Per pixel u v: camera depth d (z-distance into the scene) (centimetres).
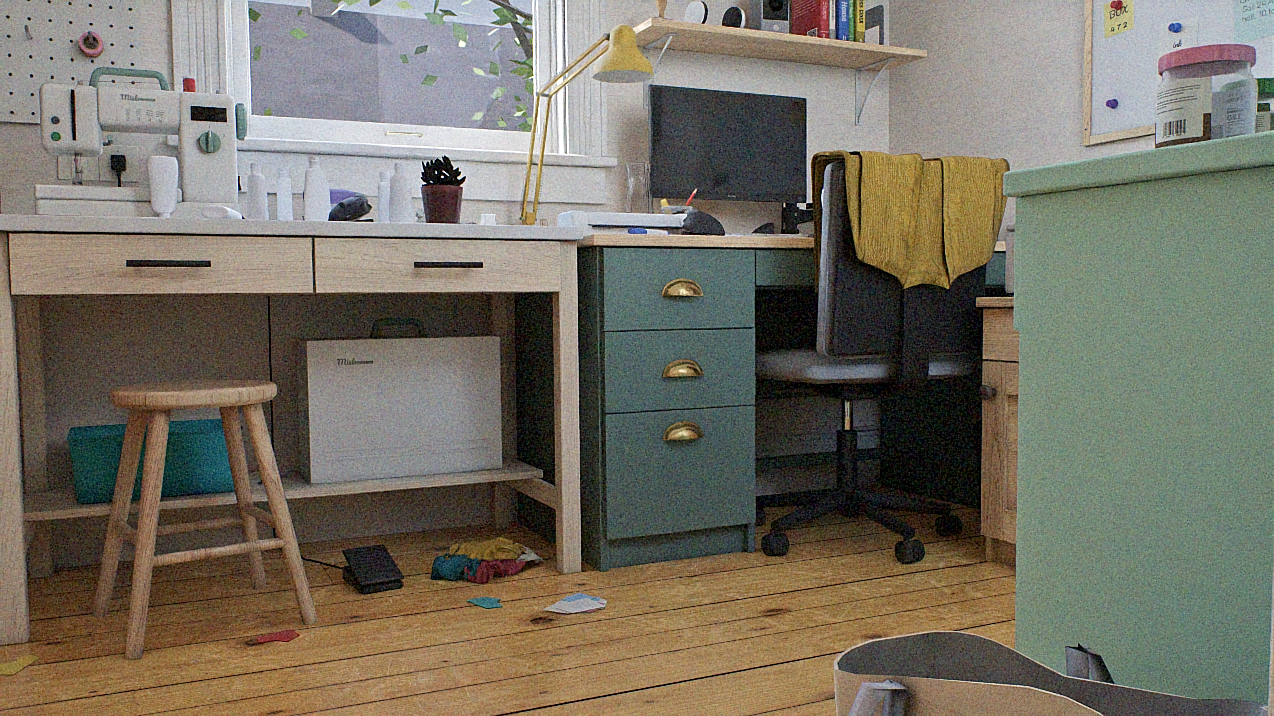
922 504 257.6
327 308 260.1
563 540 226.2
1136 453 87.4
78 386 237.5
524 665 170.2
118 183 236.6
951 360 242.6
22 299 223.1
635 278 226.2
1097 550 91.5
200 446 219.9
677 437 230.0
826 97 320.0
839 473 256.2
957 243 225.9
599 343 225.3
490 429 249.7
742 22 284.3
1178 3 235.2
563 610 199.2
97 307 238.3
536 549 249.9
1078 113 263.0
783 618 193.9
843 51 300.4
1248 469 78.4
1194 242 81.9
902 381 229.9
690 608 200.8
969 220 226.8
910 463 317.2
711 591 212.3
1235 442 79.3
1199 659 82.7
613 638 183.4
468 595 211.2
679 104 277.7
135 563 177.0
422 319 270.5
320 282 200.0
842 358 229.2
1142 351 86.6
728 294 236.2
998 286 273.1
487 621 193.9
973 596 206.7
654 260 227.9
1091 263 91.0
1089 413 91.7
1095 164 88.8
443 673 166.9
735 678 163.4
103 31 233.9
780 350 260.9
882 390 236.2
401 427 240.6
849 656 87.5
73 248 181.9
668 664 170.0
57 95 203.1
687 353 232.6
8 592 181.8
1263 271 76.8
